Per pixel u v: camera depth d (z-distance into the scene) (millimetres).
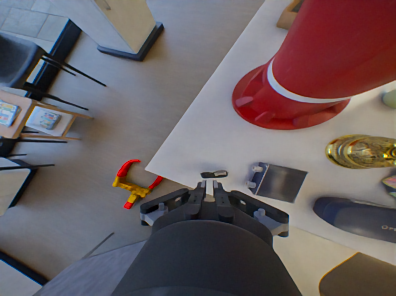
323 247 481
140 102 1104
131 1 807
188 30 1043
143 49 1051
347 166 213
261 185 206
